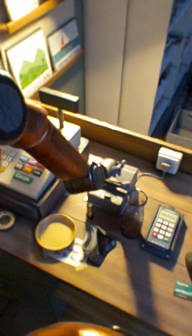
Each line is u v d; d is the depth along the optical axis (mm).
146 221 1098
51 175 1066
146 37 1916
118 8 1846
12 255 1012
